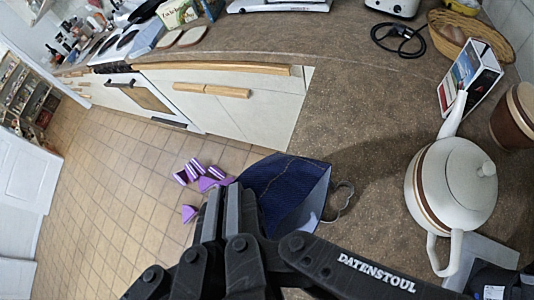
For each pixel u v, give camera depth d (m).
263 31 0.517
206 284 0.052
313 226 0.117
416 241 0.245
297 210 0.144
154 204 1.372
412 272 0.228
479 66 0.187
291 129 0.889
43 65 1.446
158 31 0.664
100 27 1.105
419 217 0.206
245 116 0.927
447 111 0.288
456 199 0.161
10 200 1.145
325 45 0.443
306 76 0.537
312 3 0.490
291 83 0.590
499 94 0.291
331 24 0.475
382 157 0.310
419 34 0.398
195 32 0.589
